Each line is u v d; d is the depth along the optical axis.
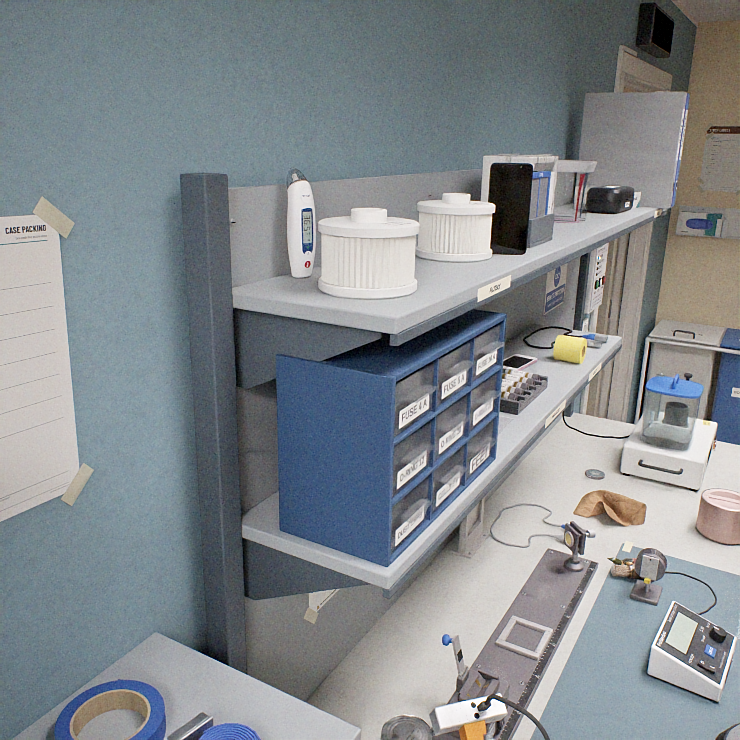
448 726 0.849
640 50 2.842
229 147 0.919
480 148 1.622
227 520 0.946
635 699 1.282
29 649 0.780
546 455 2.266
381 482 0.858
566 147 2.195
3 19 0.642
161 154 0.824
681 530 1.842
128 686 0.820
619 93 2.067
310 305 0.827
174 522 0.947
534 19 1.780
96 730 0.791
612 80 2.541
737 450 2.327
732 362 3.860
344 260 0.850
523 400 1.405
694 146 4.075
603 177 2.145
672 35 3.056
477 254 1.122
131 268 0.814
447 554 1.718
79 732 0.788
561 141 2.140
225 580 0.965
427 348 0.927
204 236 0.829
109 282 0.791
